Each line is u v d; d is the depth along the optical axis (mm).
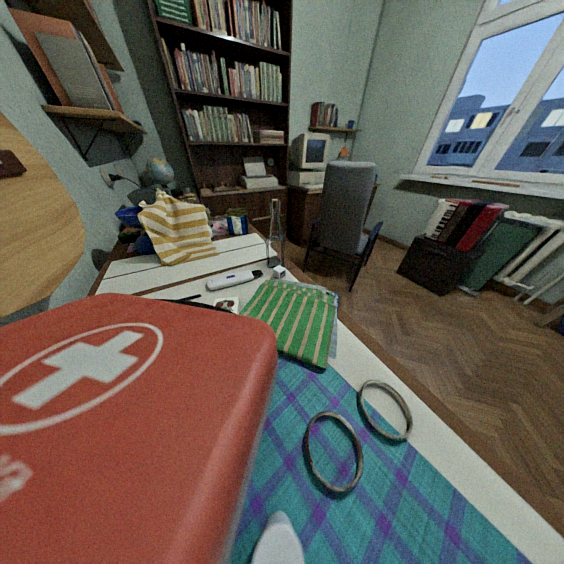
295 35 1602
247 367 121
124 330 150
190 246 633
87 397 97
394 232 2362
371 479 191
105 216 737
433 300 1531
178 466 73
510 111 1320
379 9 1801
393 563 152
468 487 188
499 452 760
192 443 81
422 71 1681
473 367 1058
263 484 187
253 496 181
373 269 1921
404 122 1919
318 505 177
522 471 715
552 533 166
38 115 526
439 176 1732
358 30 1813
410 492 184
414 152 1917
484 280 1508
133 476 70
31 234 241
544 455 754
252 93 1497
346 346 323
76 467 71
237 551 156
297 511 174
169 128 1537
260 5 1269
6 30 508
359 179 1082
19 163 249
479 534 164
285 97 1622
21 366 113
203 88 1341
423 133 1805
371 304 1483
